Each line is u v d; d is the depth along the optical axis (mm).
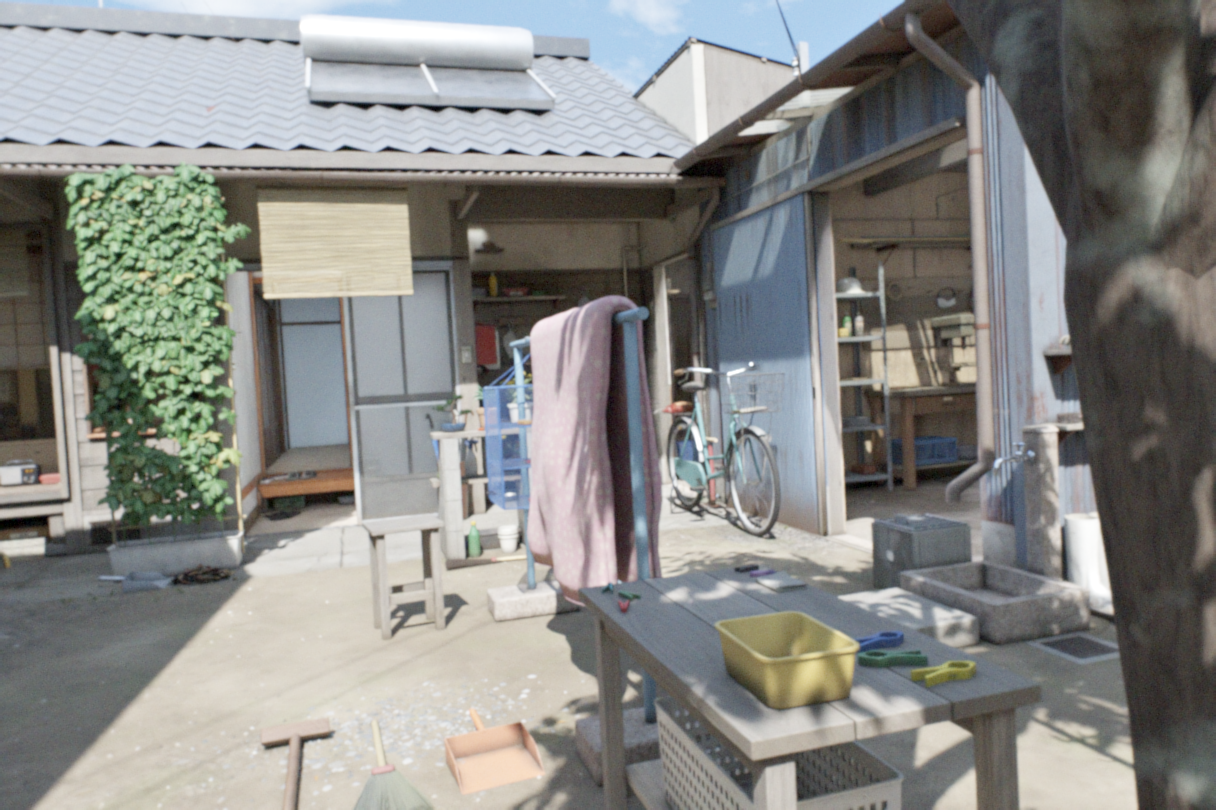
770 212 5416
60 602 4484
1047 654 2920
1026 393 3525
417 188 6483
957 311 7331
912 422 6618
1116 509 837
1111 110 756
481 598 4087
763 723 1184
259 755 2461
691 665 1431
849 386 7032
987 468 3690
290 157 5438
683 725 1851
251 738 2585
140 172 4951
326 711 2766
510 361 7651
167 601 4376
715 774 1530
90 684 3158
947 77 3870
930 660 1392
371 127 6104
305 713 2759
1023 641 3064
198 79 6724
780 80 6822
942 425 7305
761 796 1178
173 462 4997
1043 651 2951
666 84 7131
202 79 6776
